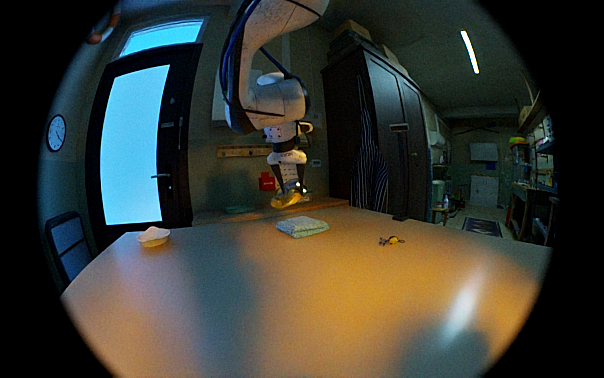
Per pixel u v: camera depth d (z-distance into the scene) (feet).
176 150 2.998
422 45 4.006
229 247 1.620
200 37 2.746
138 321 0.404
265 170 3.990
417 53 4.736
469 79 4.593
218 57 3.039
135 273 0.825
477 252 0.848
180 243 1.602
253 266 1.272
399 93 3.717
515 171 5.736
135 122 2.354
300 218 2.301
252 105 0.914
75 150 1.199
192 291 0.848
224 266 1.238
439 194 7.381
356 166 3.684
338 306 0.787
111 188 2.165
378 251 1.389
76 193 1.361
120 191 2.323
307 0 0.367
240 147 3.596
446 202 6.319
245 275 1.133
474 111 7.503
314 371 0.380
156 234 1.702
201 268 1.160
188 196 3.155
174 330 0.476
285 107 0.998
